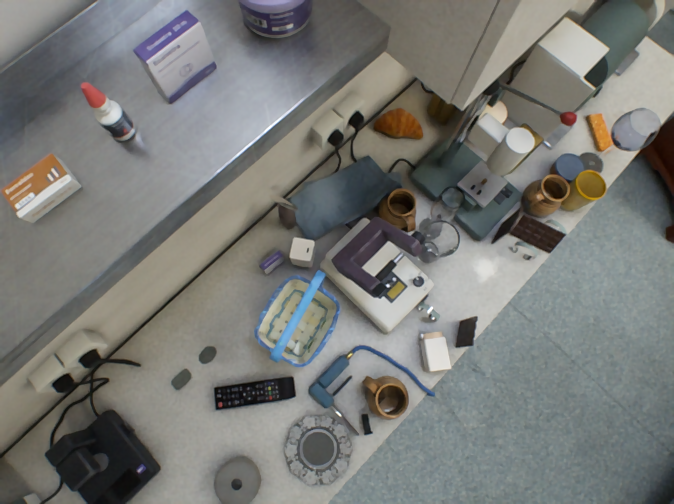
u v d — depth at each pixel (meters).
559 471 1.796
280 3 0.373
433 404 1.868
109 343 0.999
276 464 0.974
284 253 1.107
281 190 1.116
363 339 1.050
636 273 2.029
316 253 1.107
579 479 1.788
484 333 1.951
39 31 0.377
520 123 1.196
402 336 1.053
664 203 2.127
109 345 1.007
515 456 1.812
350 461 0.977
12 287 0.355
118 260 0.363
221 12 0.431
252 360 1.035
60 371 0.819
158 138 0.392
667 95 1.243
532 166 1.177
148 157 0.387
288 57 0.416
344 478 0.967
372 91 1.085
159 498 0.953
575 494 1.772
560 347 1.935
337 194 1.144
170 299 1.087
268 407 1.007
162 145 0.390
